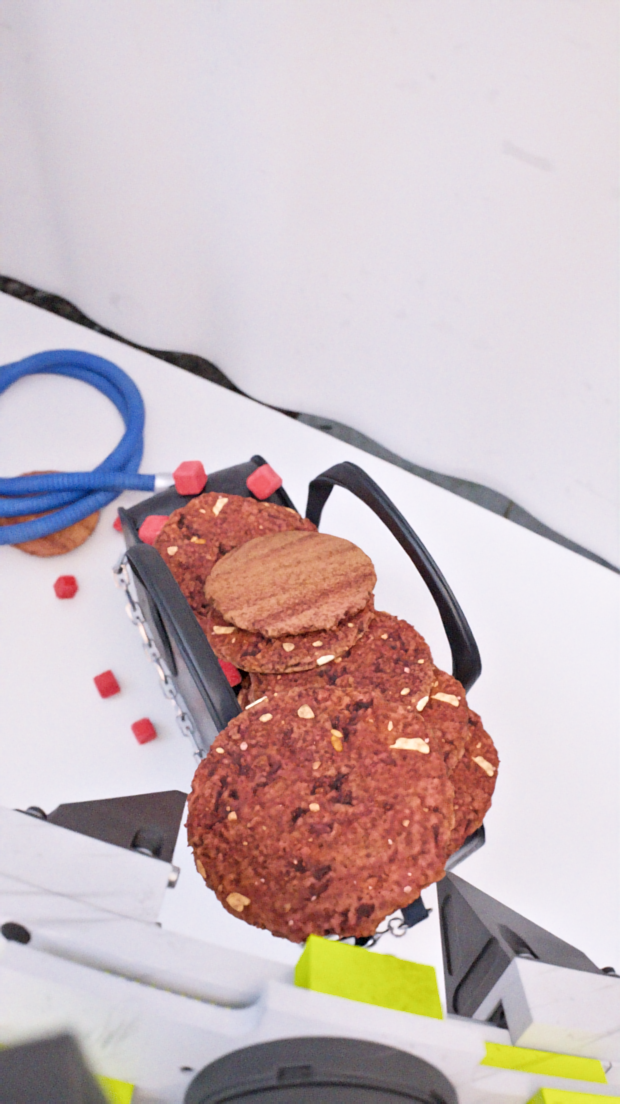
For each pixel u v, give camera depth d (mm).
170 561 412
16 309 795
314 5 407
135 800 199
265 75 459
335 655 346
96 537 667
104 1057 125
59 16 480
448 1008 189
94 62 504
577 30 355
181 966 132
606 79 371
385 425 724
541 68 383
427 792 227
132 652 619
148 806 198
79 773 566
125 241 660
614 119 390
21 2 485
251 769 240
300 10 412
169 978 131
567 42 363
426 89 435
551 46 369
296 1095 110
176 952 135
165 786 569
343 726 246
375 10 403
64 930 130
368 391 702
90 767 569
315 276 604
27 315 792
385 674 336
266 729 249
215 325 724
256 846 222
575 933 542
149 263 677
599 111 389
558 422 619
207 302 705
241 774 240
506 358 586
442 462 726
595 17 344
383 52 426
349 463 397
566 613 679
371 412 723
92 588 643
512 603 678
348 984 130
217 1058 124
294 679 344
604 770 609
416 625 658
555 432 630
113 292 732
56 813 168
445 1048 123
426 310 584
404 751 237
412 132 466
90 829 166
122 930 135
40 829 154
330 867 215
